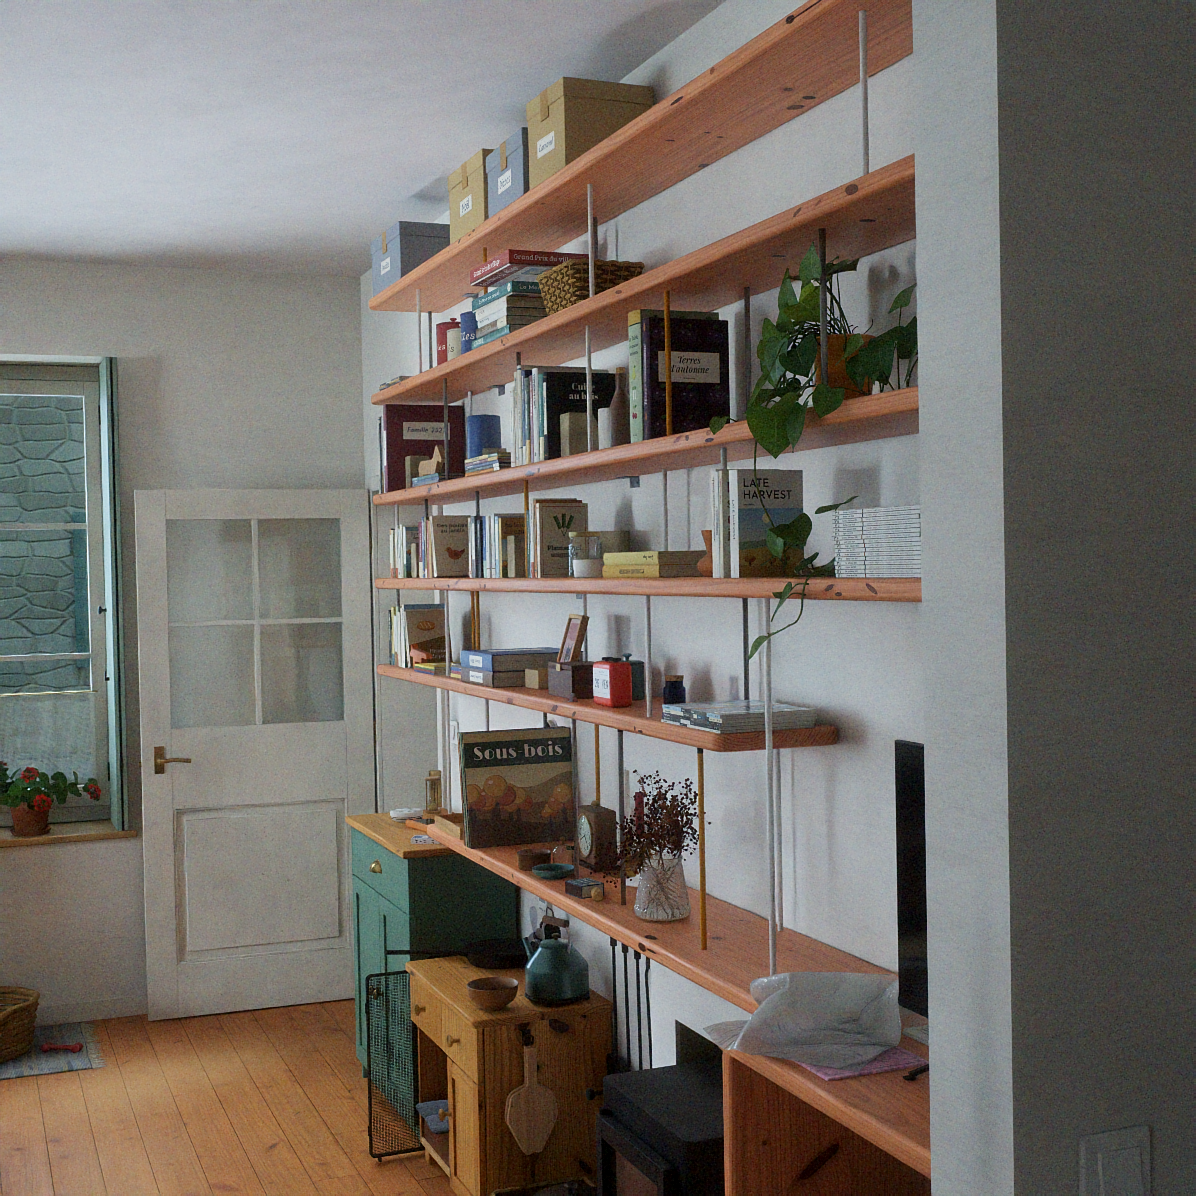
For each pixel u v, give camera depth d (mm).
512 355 4294
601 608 4289
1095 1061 1477
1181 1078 1515
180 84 4035
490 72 3987
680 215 3761
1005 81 1428
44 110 4236
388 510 6577
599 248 4236
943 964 1540
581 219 4133
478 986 4283
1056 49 1449
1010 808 1438
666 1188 3105
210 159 4772
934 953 1554
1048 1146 1458
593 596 4340
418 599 6629
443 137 4580
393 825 5313
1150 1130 1502
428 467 5172
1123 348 1480
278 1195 4522
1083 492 1465
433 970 4649
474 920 4922
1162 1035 1506
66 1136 5033
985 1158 1484
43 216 5483
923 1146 2085
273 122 4392
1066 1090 1465
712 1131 3130
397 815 5356
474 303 4409
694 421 3391
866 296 3004
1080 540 1464
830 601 3158
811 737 3107
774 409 2697
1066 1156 1466
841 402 2561
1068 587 1460
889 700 2966
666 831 3398
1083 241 1462
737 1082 2624
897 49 2807
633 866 3369
